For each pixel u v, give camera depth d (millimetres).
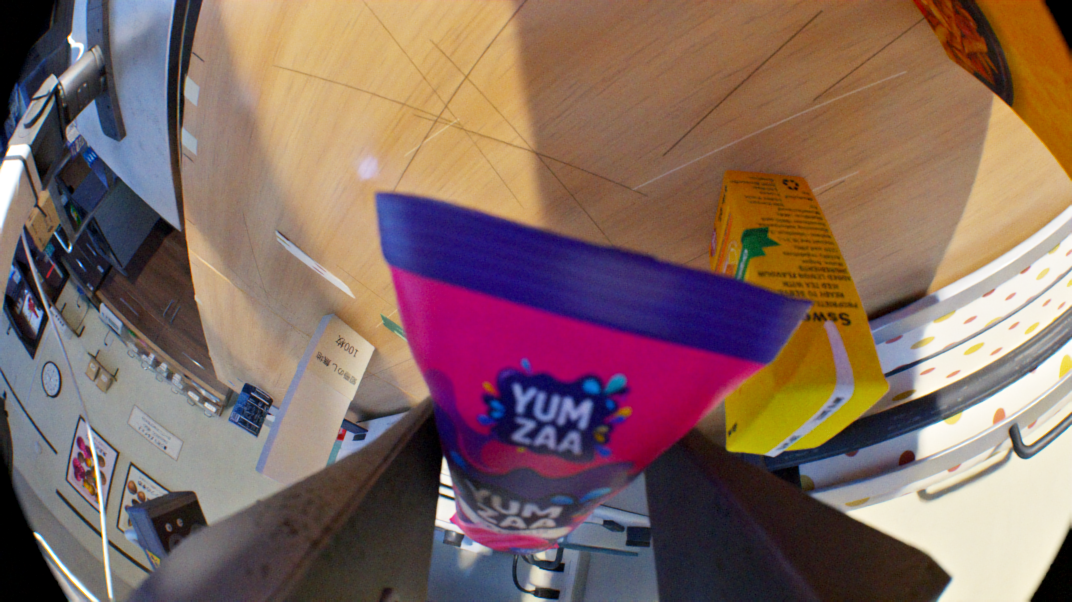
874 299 185
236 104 152
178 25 131
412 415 75
